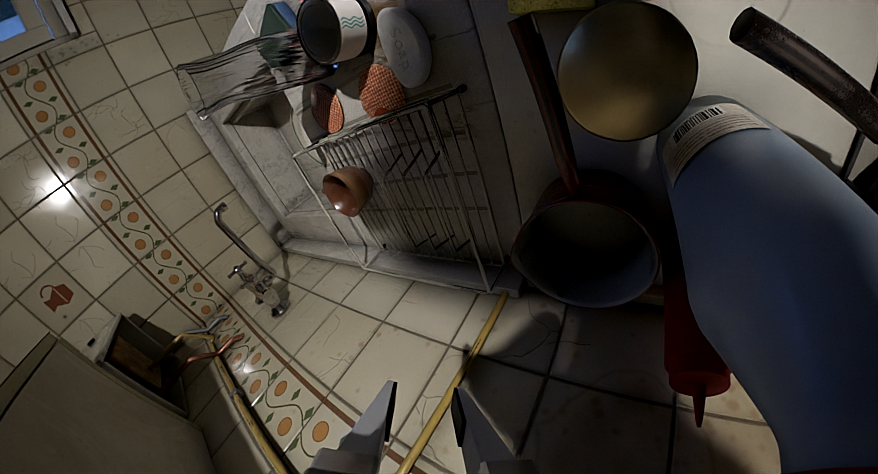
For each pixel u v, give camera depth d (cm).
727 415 18.3
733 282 7.3
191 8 51.4
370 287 55.8
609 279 29.6
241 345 54.5
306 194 92.2
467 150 33.7
